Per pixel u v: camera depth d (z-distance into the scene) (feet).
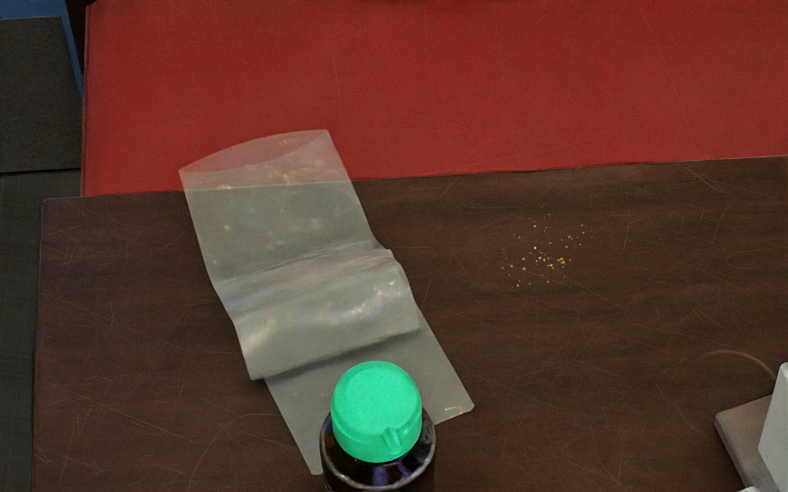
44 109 7.009
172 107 5.584
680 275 4.177
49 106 6.998
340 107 5.576
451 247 4.223
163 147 5.514
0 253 7.157
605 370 4.061
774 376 4.047
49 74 6.856
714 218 4.250
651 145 5.495
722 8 5.744
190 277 4.195
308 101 5.588
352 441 3.489
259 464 3.963
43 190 7.297
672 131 5.519
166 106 5.587
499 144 5.500
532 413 4.012
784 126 5.519
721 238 4.223
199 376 4.070
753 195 4.279
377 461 3.525
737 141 5.496
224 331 4.125
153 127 5.553
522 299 4.153
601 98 5.581
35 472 3.964
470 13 5.745
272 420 4.014
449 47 5.680
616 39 5.690
